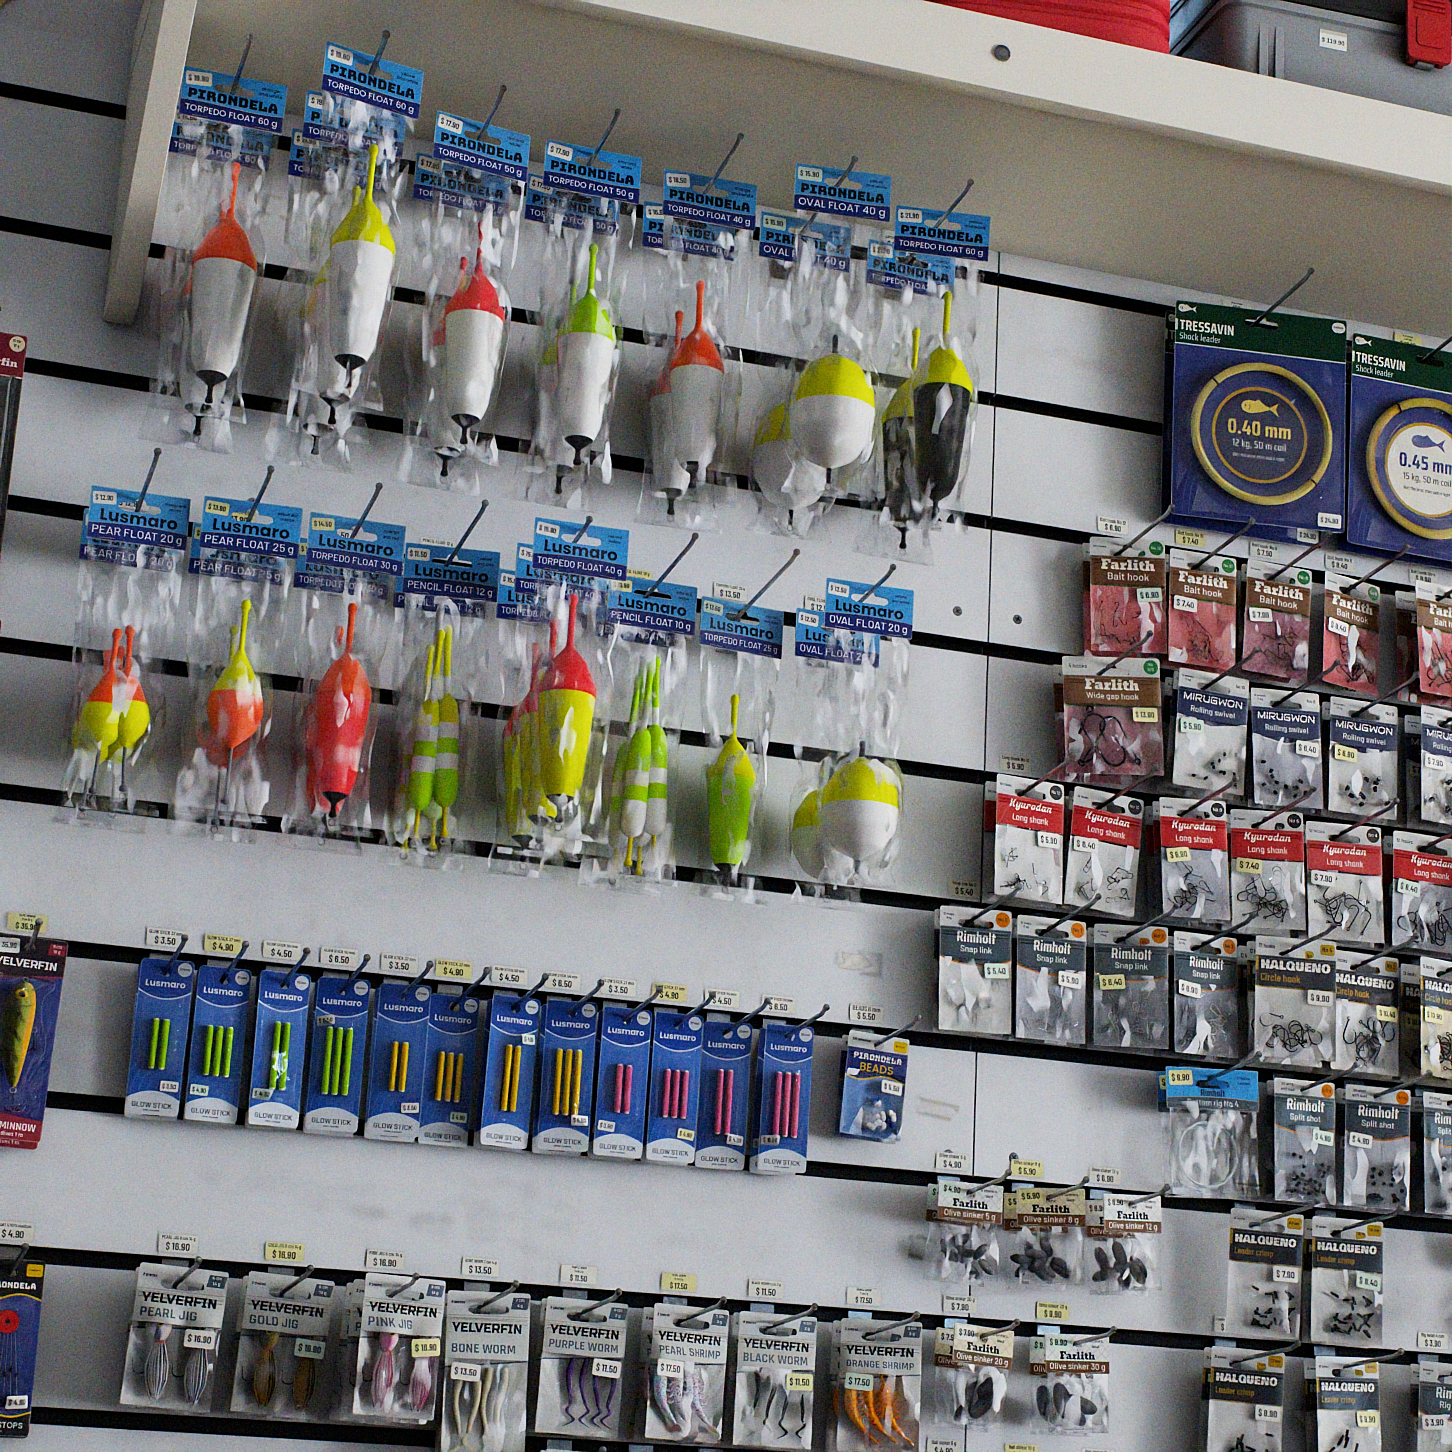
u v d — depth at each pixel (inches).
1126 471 97.23
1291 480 97.22
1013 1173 90.18
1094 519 96.41
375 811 86.30
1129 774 92.80
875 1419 85.26
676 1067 86.32
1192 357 97.44
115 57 89.04
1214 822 93.61
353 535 84.95
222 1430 81.39
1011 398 96.51
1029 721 93.95
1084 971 91.53
